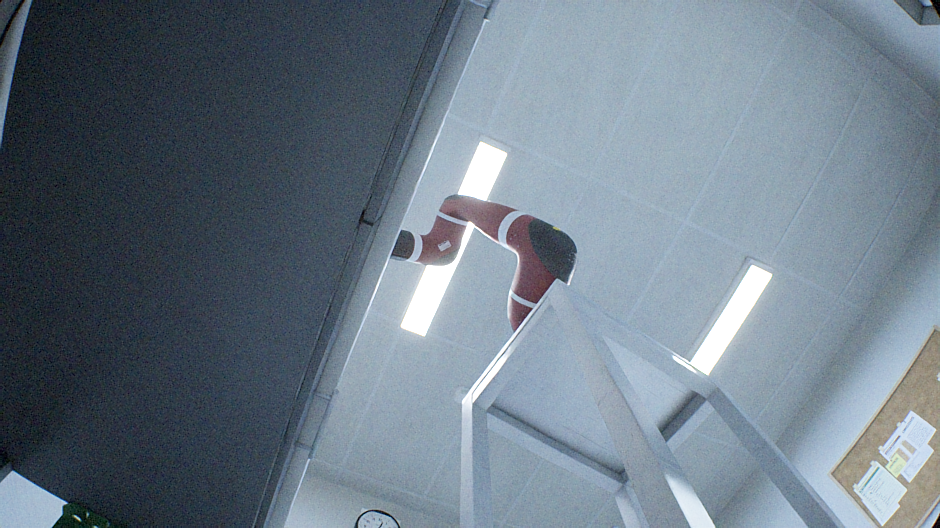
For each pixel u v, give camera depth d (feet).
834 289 8.657
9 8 1.894
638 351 2.592
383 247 2.555
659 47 7.348
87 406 2.531
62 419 2.571
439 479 10.126
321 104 2.005
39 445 2.650
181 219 2.170
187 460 2.635
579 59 7.433
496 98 7.638
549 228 3.574
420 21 1.898
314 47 1.930
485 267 8.566
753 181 8.016
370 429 9.714
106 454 2.644
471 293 8.731
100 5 1.853
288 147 2.064
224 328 2.351
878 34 6.679
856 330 8.922
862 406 8.119
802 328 8.927
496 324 8.929
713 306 8.782
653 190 8.094
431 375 9.290
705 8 7.132
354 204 2.144
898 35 6.287
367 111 2.014
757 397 9.438
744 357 9.132
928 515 5.750
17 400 2.541
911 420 6.954
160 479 2.692
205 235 2.195
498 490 10.215
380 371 9.271
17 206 2.148
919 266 7.937
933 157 7.774
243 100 1.998
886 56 7.177
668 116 7.695
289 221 2.171
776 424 9.666
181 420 2.541
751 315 8.837
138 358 2.417
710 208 8.181
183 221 2.173
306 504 9.356
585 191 8.109
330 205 2.146
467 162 7.971
